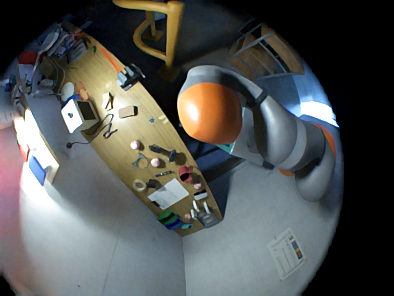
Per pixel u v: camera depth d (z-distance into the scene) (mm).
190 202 939
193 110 141
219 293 468
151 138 685
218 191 1444
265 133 131
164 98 1139
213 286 560
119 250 496
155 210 1008
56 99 496
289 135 85
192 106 141
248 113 546
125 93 541
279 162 127
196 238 1114
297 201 477
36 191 267
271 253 430
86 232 403
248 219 853
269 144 129
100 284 281
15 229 114
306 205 352
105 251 425
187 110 152
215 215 1027
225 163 1514
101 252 404
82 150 626
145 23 347
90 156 674
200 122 141
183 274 801
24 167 233
